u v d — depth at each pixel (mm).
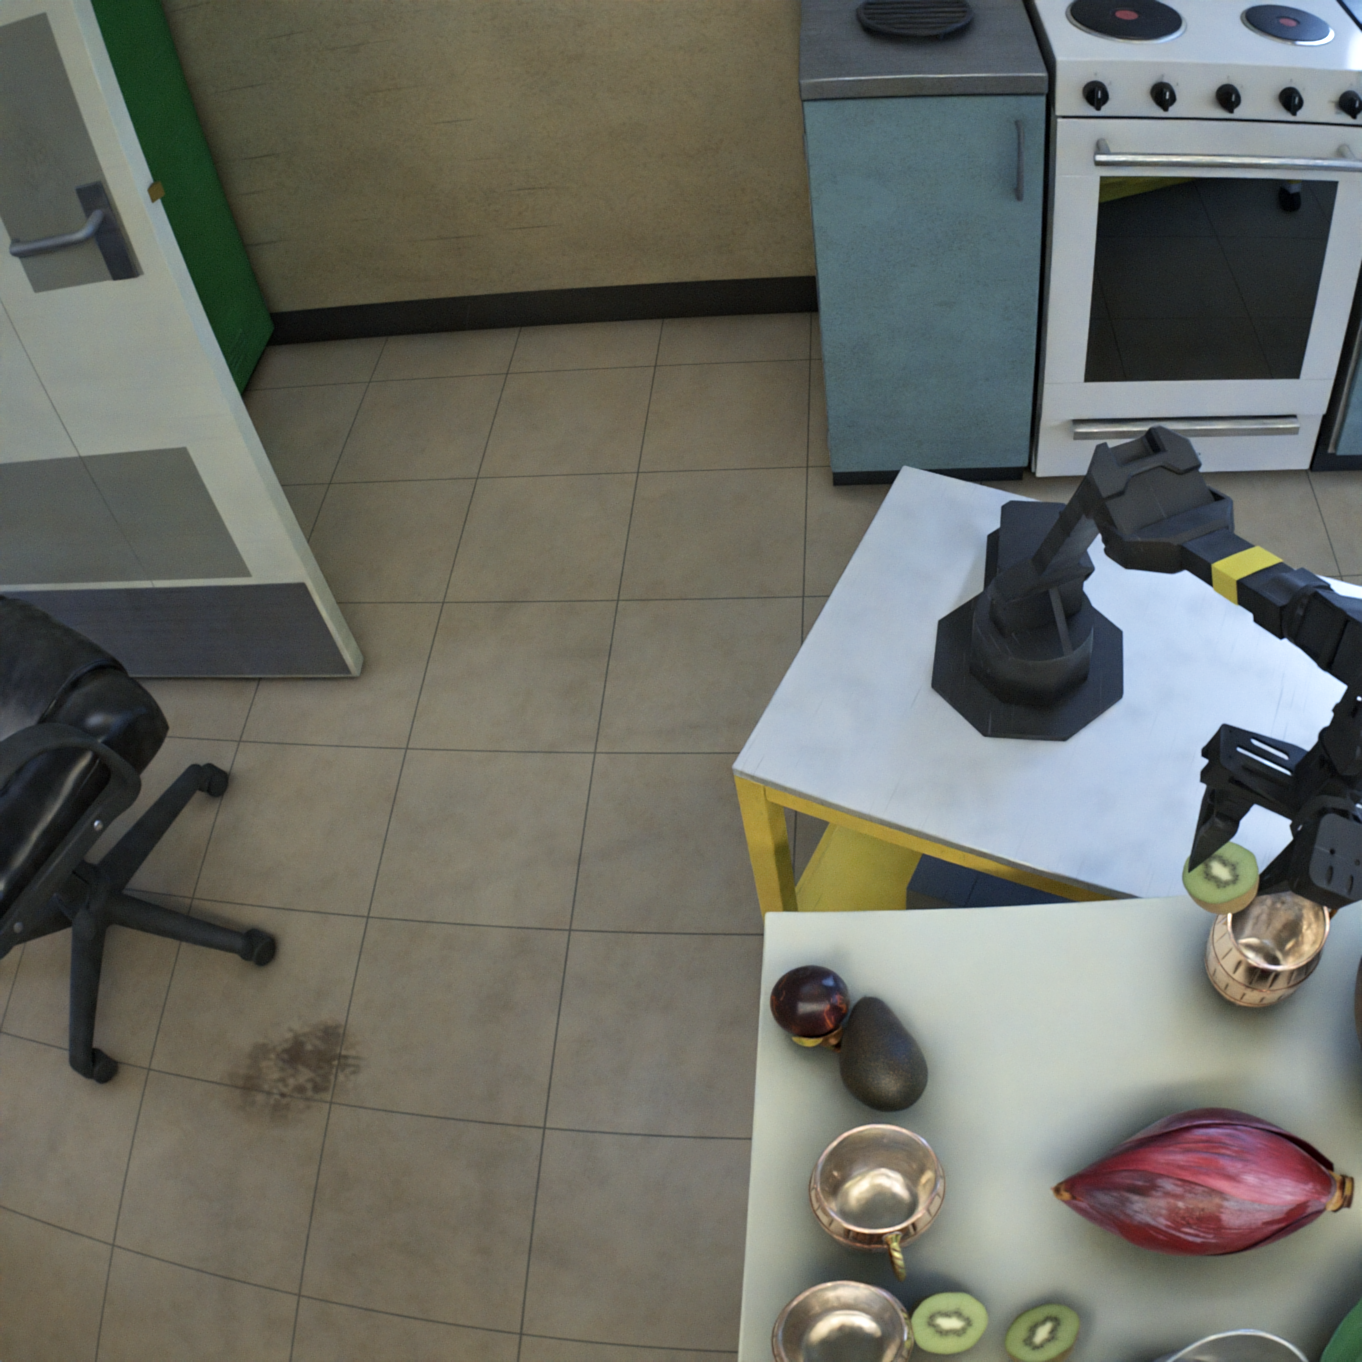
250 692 2233
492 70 2456
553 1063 1693
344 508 2559
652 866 1920
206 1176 1560
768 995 994
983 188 1897
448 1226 1510
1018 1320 748
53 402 1762
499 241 2762
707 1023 1723
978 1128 889
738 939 1817
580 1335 1385
